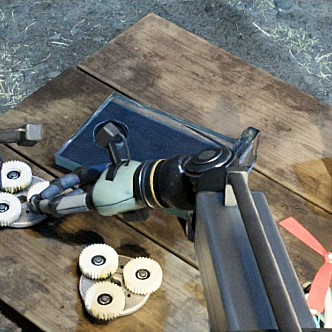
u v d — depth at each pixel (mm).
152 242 1098
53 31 2666
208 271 758
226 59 1364
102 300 1002
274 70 2609
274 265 652
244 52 2659
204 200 833
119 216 1127
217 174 898
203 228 793
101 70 1324
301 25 2775
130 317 1018
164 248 1103
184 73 1333
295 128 1264
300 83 2575
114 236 1101
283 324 582
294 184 1186
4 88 2469
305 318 650
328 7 2854
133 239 1100
